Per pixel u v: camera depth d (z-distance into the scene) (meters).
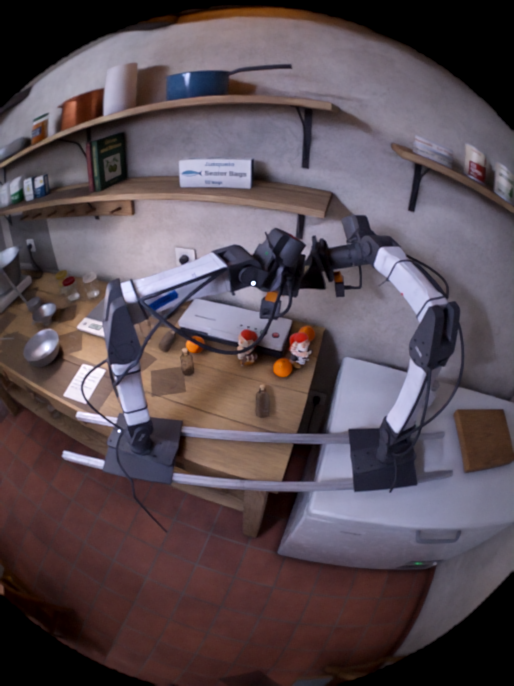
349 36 0.386
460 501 0.710
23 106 0.713
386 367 1.113
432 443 0.878
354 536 0.840
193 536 1.420
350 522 0.742
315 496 0.788
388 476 0.754
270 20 0.403
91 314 1.210
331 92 0.618
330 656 0.808
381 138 0.677
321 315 1.194
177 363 1.070
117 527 1.407
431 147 0.511
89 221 1.223
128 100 0.669
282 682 0.640
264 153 0.841
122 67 0.537
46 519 1.343
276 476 0.798
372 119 0.641
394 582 1.147
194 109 0.775
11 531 1.187
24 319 1.240
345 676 0.428
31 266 1.579
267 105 0.715
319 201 0.775
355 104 0.623
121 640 0.835
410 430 0.694
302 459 1.761
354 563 1.163
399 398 0.668
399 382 1.063
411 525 0.694
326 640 0.921
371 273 1.005
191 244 1.165
